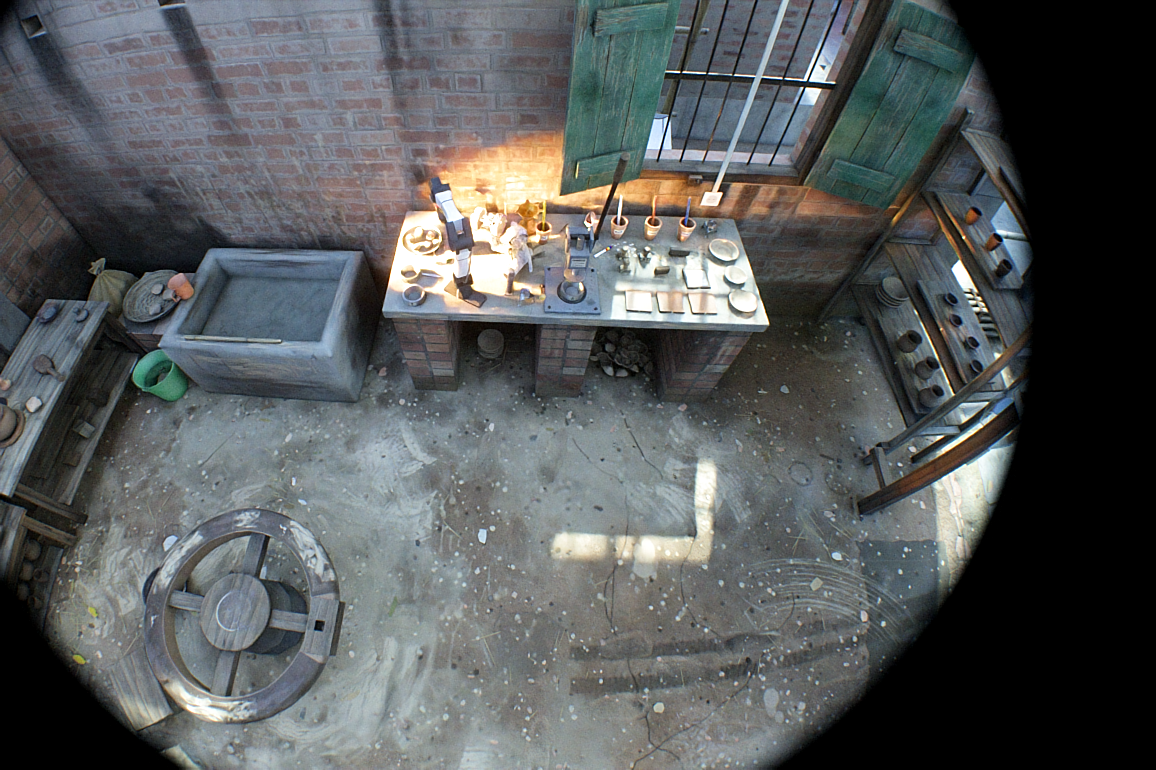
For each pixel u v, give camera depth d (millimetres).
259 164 2392
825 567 2110
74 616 2076
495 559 2255
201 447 2657
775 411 2625
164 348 2458
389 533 2348
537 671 1957
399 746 1793
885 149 1845
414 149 2256
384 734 1823
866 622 1927
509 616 2100
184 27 1823
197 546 1920
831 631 1932
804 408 2622
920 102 1641
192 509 2435
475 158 2267
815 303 2898
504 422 2678
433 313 2130
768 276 2745
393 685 1942
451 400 2775
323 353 2367
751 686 1841
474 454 2576
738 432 2567
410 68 1935
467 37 1816
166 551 2305
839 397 2645
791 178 2187
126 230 2867
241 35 1851
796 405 2637
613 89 1801
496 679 1945
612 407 2701
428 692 1923
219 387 2790
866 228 2377
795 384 2716
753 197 2305
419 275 2232
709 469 2456
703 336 2155
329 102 2088
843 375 2728
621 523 2323
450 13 1747
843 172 1992
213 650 2025
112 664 1796
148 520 2403
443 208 1879
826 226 2399
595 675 1932
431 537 2329
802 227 2423
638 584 2149
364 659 2008
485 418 2698
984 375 1638
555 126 2099
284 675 1627
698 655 1945
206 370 2620
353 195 2516
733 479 2415
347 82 2004
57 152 2383
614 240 2337
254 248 2919
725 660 1920
